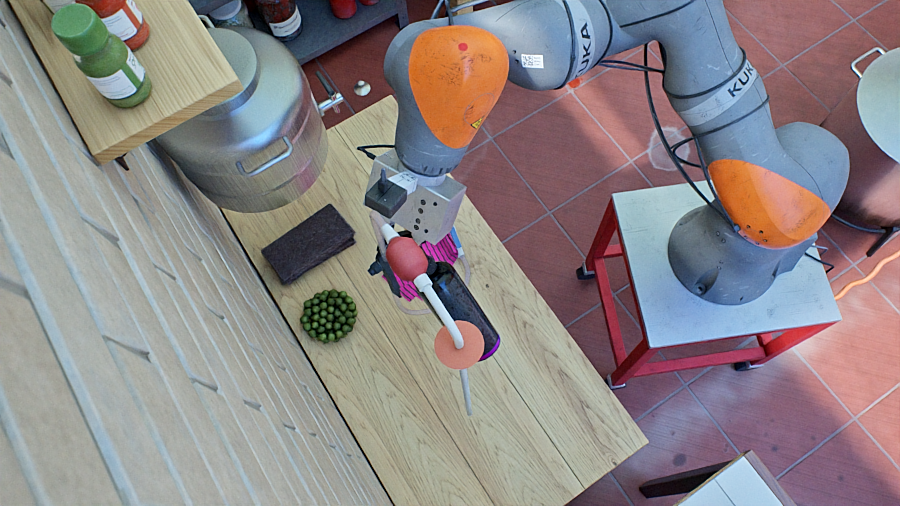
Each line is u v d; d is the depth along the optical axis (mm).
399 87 895
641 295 1526
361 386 1414
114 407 352
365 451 1367
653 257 1558
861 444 1926
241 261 1356
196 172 1071
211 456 457
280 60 1073
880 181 1820
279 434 705
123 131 647
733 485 1197
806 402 1970
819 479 1894
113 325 425
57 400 303
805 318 1499
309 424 934
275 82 1053
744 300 1499
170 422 418
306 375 1257
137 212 698
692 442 1936
